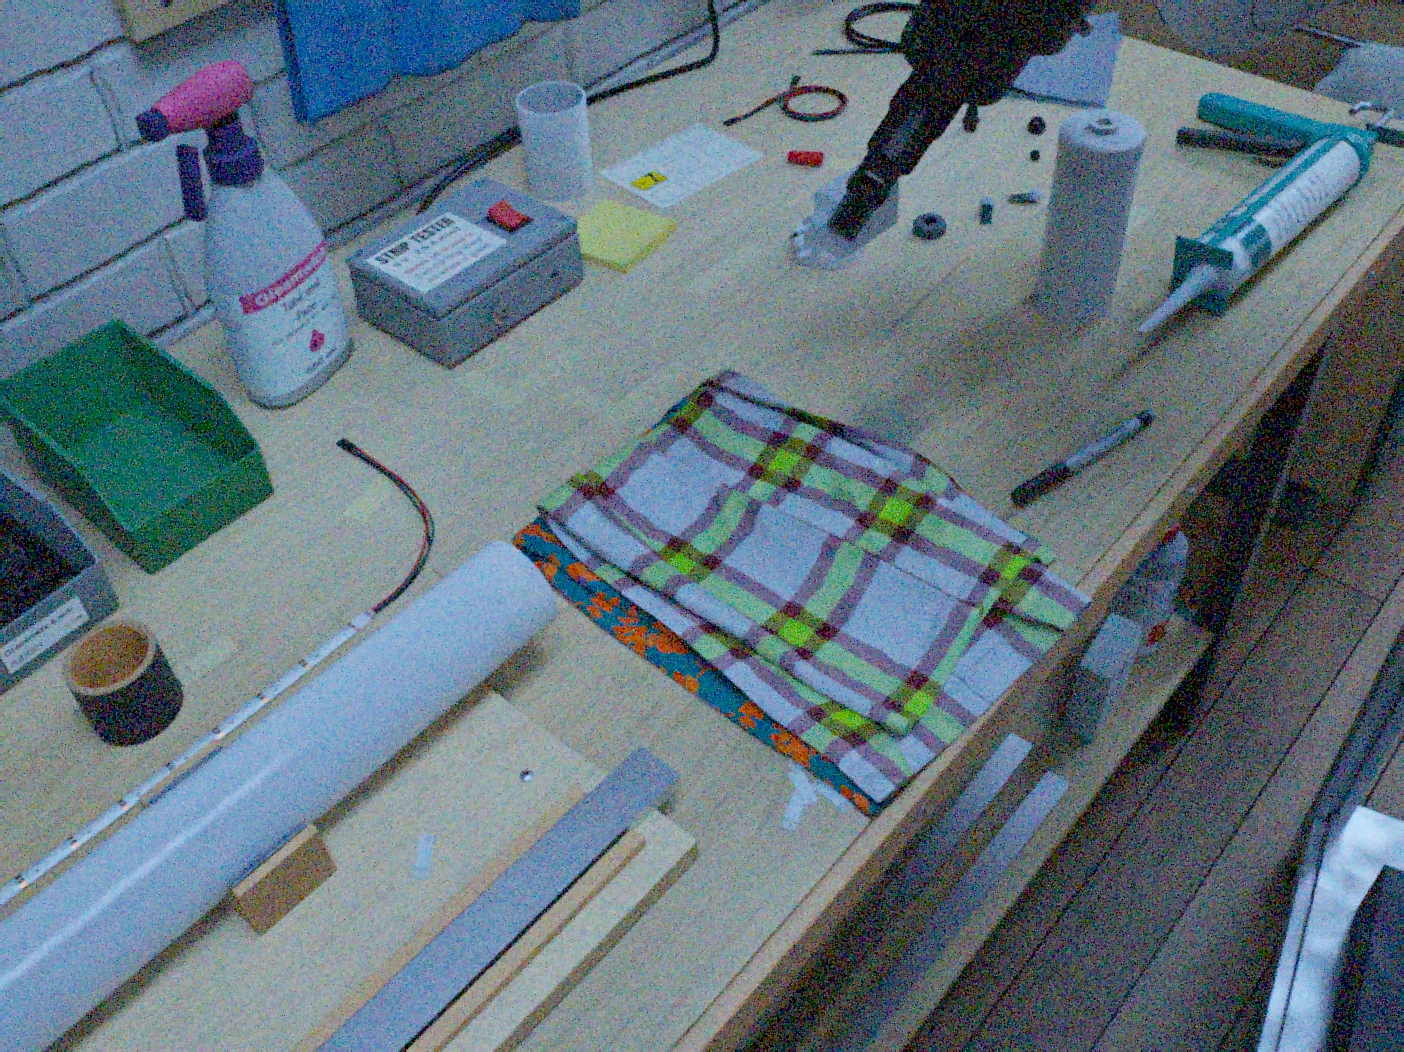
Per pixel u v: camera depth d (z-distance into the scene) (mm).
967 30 772
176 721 796
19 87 895
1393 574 2021
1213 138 1176
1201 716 1854
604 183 1202
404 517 910
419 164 1201
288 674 816
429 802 727
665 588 821
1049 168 1189
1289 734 1826
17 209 933
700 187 1188
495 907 670
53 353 934
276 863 658
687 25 1396
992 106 1271
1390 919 1362
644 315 1059
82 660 778
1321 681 1887
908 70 1329
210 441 966
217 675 819
